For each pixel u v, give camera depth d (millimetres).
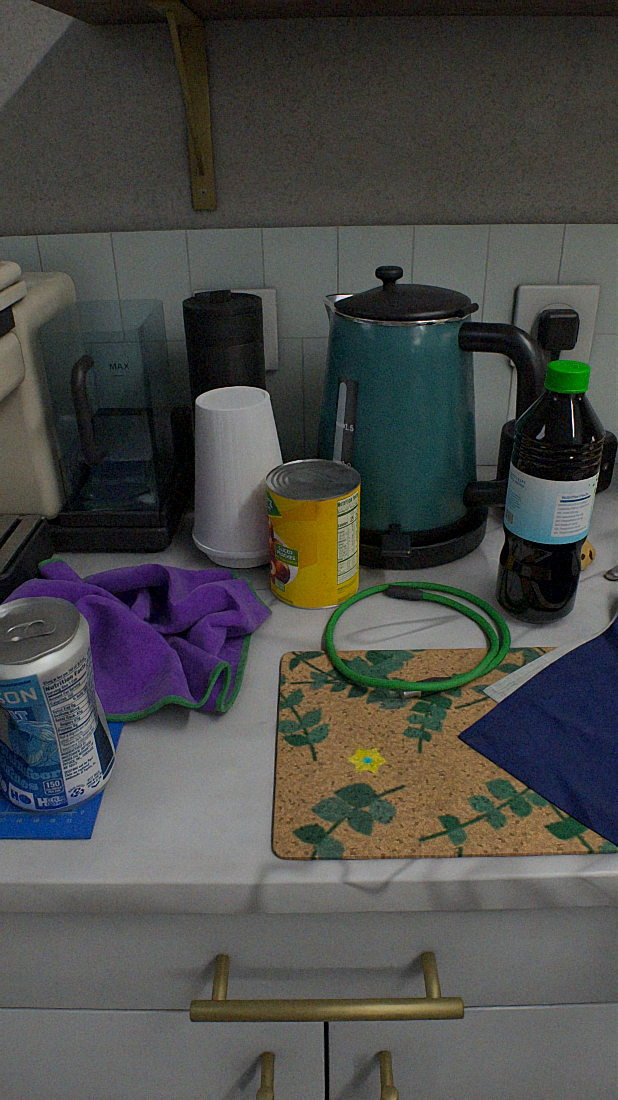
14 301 598
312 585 621
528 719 507
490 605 633
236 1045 526
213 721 520
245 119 710
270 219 755
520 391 615
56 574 634
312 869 416
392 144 720
